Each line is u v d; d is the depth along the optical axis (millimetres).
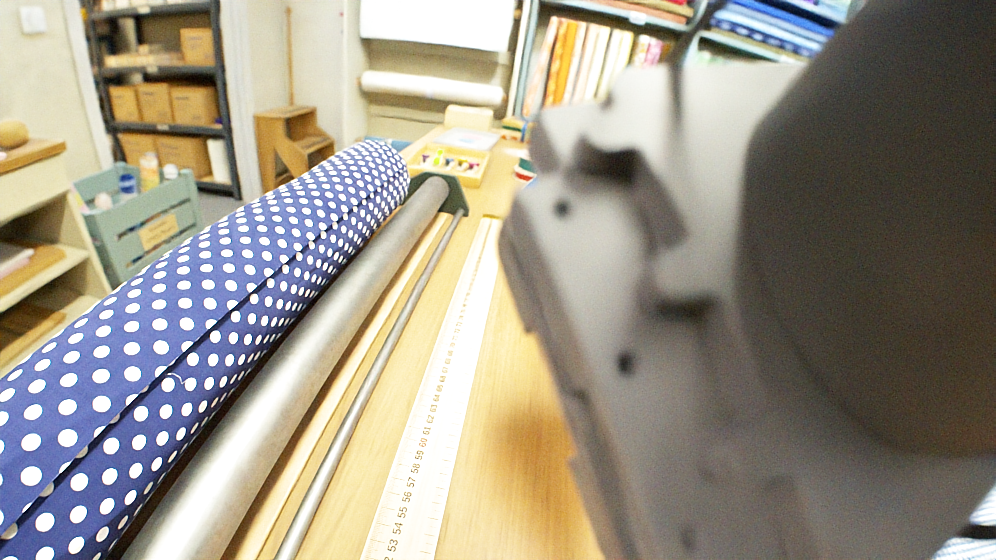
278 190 274
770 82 53
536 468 251
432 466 235
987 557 194
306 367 227
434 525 204
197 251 187
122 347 131
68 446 99
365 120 2474
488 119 1062
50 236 940
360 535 197
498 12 1839
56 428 99
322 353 242
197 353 159
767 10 1644
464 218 569
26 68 891
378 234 375
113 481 113
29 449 90
